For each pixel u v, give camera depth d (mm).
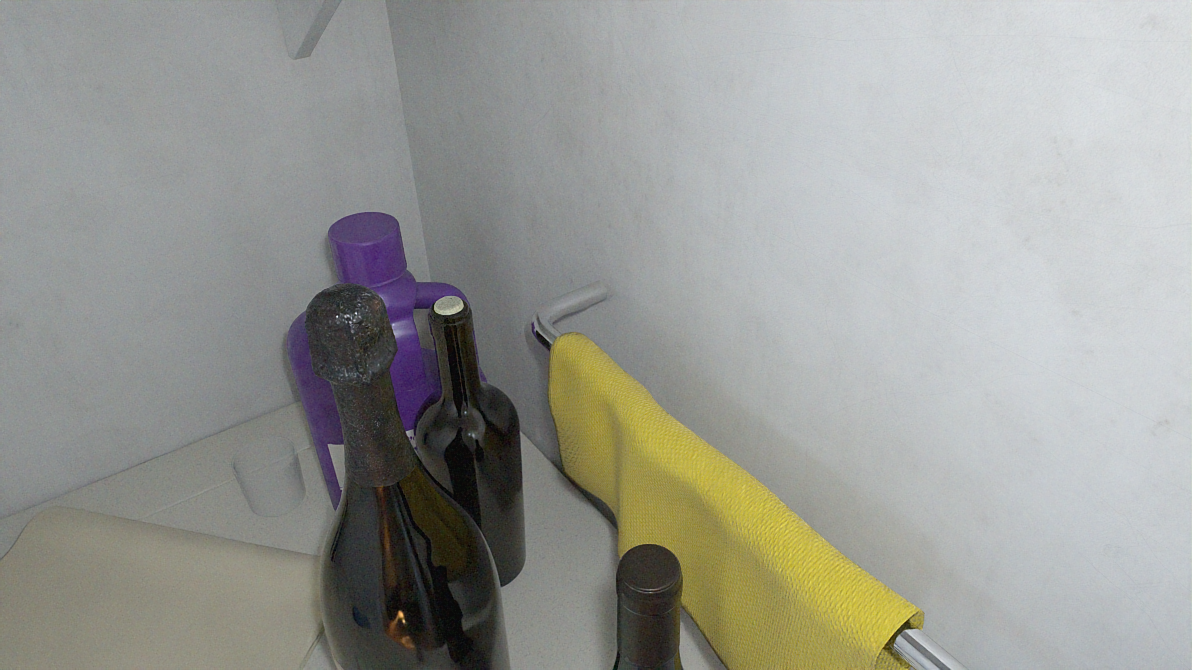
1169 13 286
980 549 442
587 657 689
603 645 698
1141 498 358
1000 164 355
